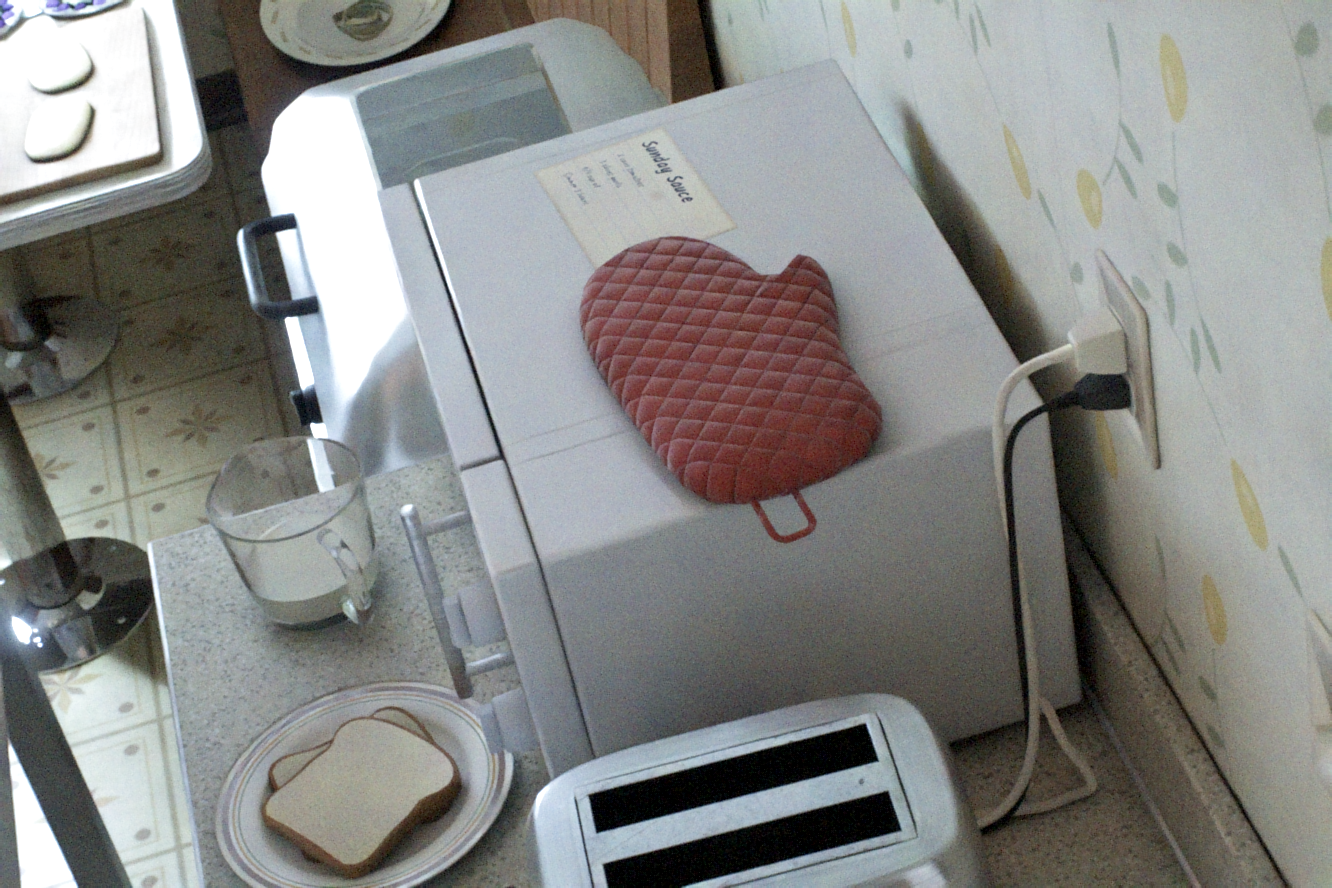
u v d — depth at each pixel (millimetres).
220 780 1967
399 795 1877
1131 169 1481
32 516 3471
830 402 1695
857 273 1839
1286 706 1494
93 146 2980
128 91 3059
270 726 1972
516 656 1713
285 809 1886
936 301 1800
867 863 1544
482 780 1895
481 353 1845
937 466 1703
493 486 1737
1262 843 1633
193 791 1963
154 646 3512
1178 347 1494
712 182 1953
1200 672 1658
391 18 3753
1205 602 1597
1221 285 1383
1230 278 1365
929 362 1752
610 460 1733
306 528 2107
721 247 1890
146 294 4138
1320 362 1267
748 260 1872
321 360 2367
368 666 2032
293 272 2498
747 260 1873
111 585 3598
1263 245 1298
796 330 1756
